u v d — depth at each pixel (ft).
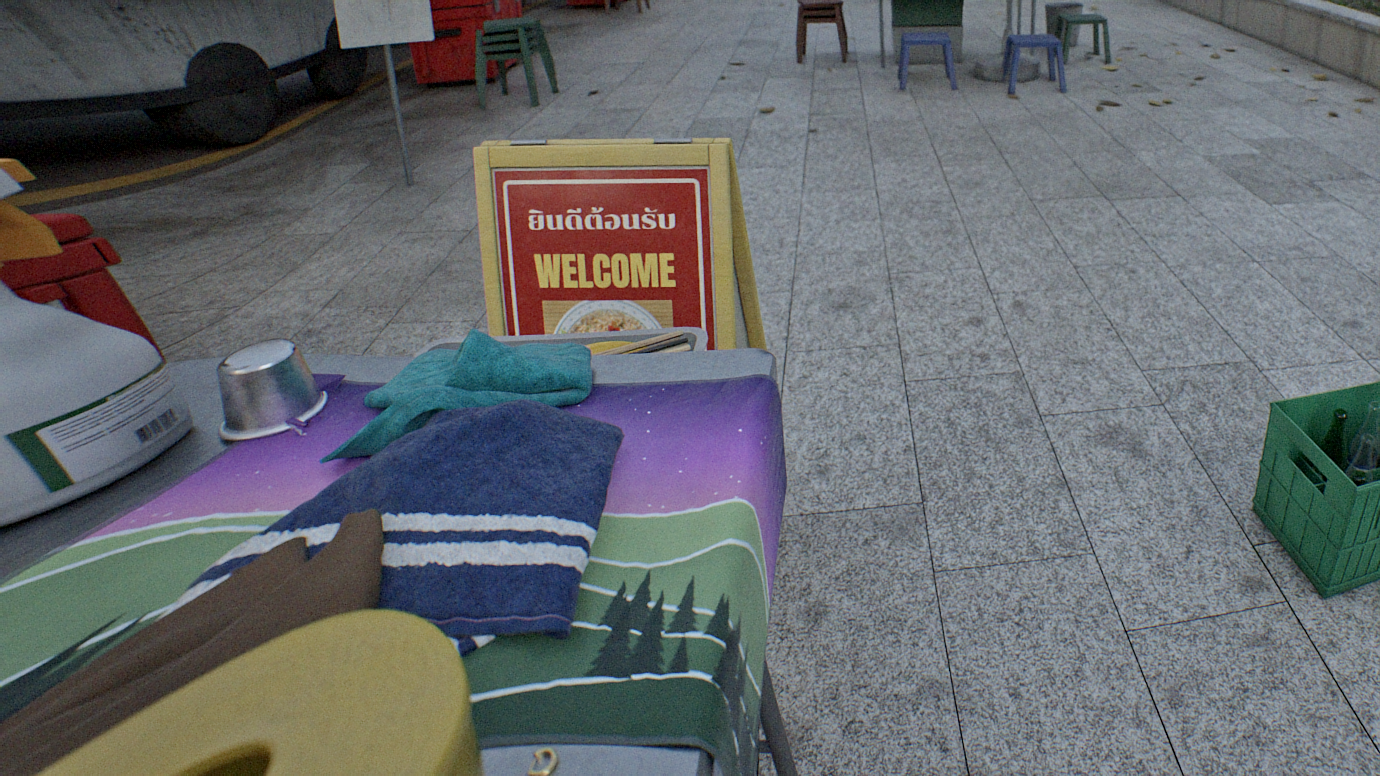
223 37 12.493
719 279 4.335
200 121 12.073
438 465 1.581
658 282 4.349
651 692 1.301
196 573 1.531
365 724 0.853
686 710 1.263
